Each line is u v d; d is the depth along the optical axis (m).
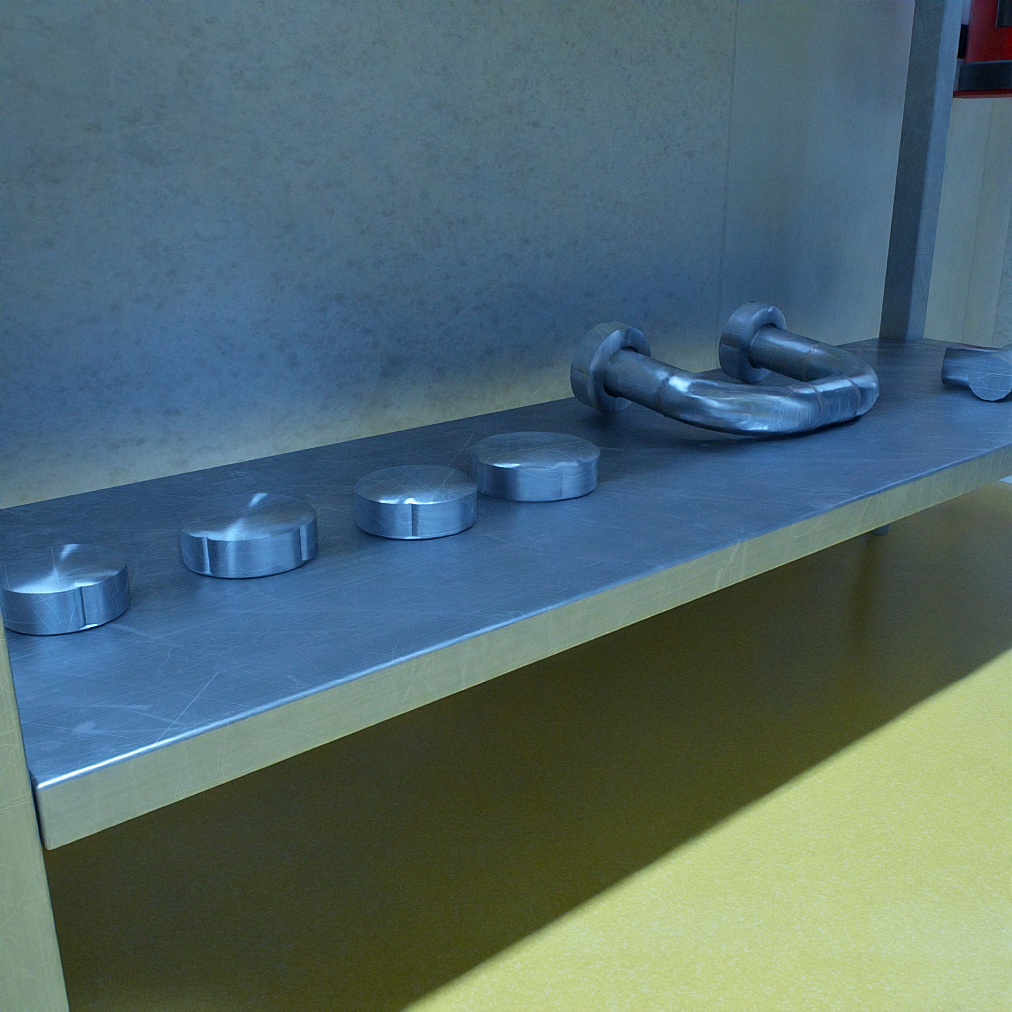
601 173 1.080
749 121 1.204
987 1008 0.634
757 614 1.172
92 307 0.788
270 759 0.463
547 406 0.978
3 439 0.771
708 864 0.764
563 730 0.939
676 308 1.202
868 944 0.686
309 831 0.800
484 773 0.875
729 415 0.850
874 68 1.330
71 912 0.714
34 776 0.404
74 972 0.662
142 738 0.430
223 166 0.826
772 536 0.670
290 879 0.747
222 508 0.621
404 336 0.974
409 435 0.880
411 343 0.981
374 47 0.883
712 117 1.164
